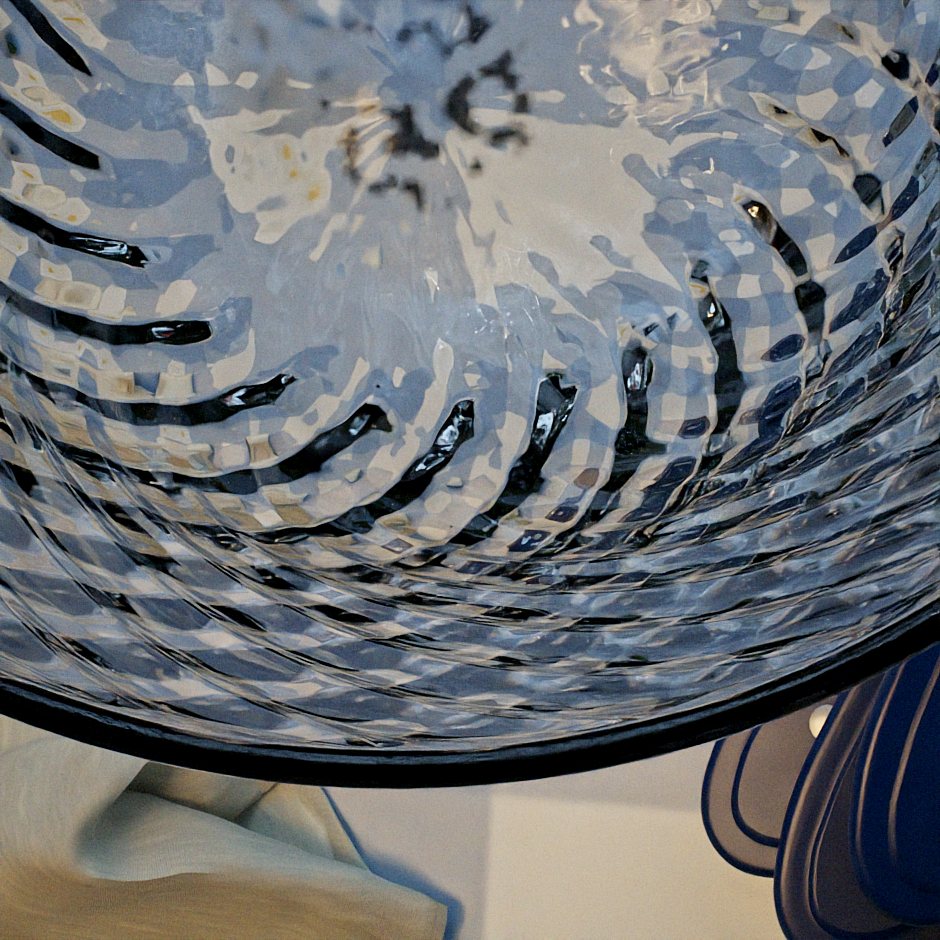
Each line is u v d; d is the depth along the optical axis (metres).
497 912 0.487
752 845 0.451
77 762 0.482
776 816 0.449
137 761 0.477
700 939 0.472
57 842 0.472
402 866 0.495
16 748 0.510
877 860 0.422
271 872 0.478
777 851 0.440
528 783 0.486
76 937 0.499
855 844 0.423
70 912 0.489
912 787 0.421
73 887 0.475
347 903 0.483
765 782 0.451
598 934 0.479
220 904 0.484
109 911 0.488
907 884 0.423
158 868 0.474
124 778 0.475
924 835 0.422
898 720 0.421
